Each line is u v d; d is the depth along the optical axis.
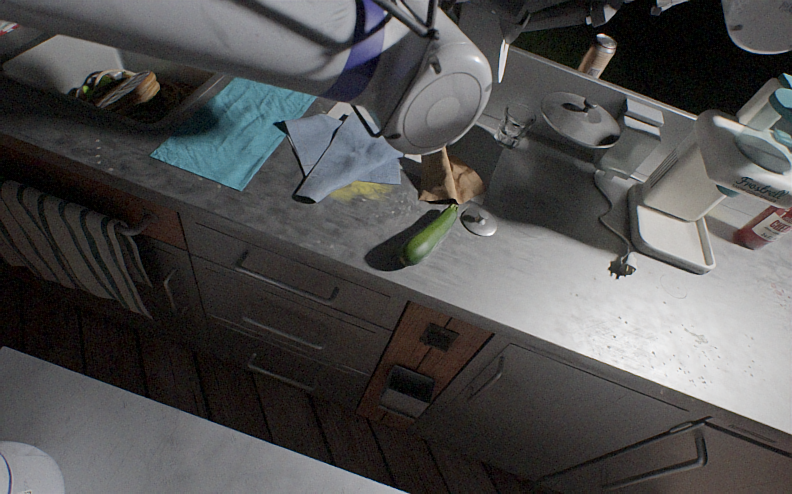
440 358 0.978
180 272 1.030
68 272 1.052
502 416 1.105
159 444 0.704
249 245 0.854
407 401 1.032
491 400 1.055
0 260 1.444
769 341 0.905
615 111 1.073
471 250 0.870
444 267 0.828
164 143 0.854
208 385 1.461
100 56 1.107
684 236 1.031
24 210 0.874
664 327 0.863
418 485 1.422
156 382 1.431
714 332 0.885
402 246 0.783
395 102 0.315
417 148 0.363
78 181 0.865
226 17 0.240
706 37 5.229
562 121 0.904
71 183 0.877
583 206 1.036
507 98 1.127
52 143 0.795
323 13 0.271
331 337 1.051
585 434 1.046
